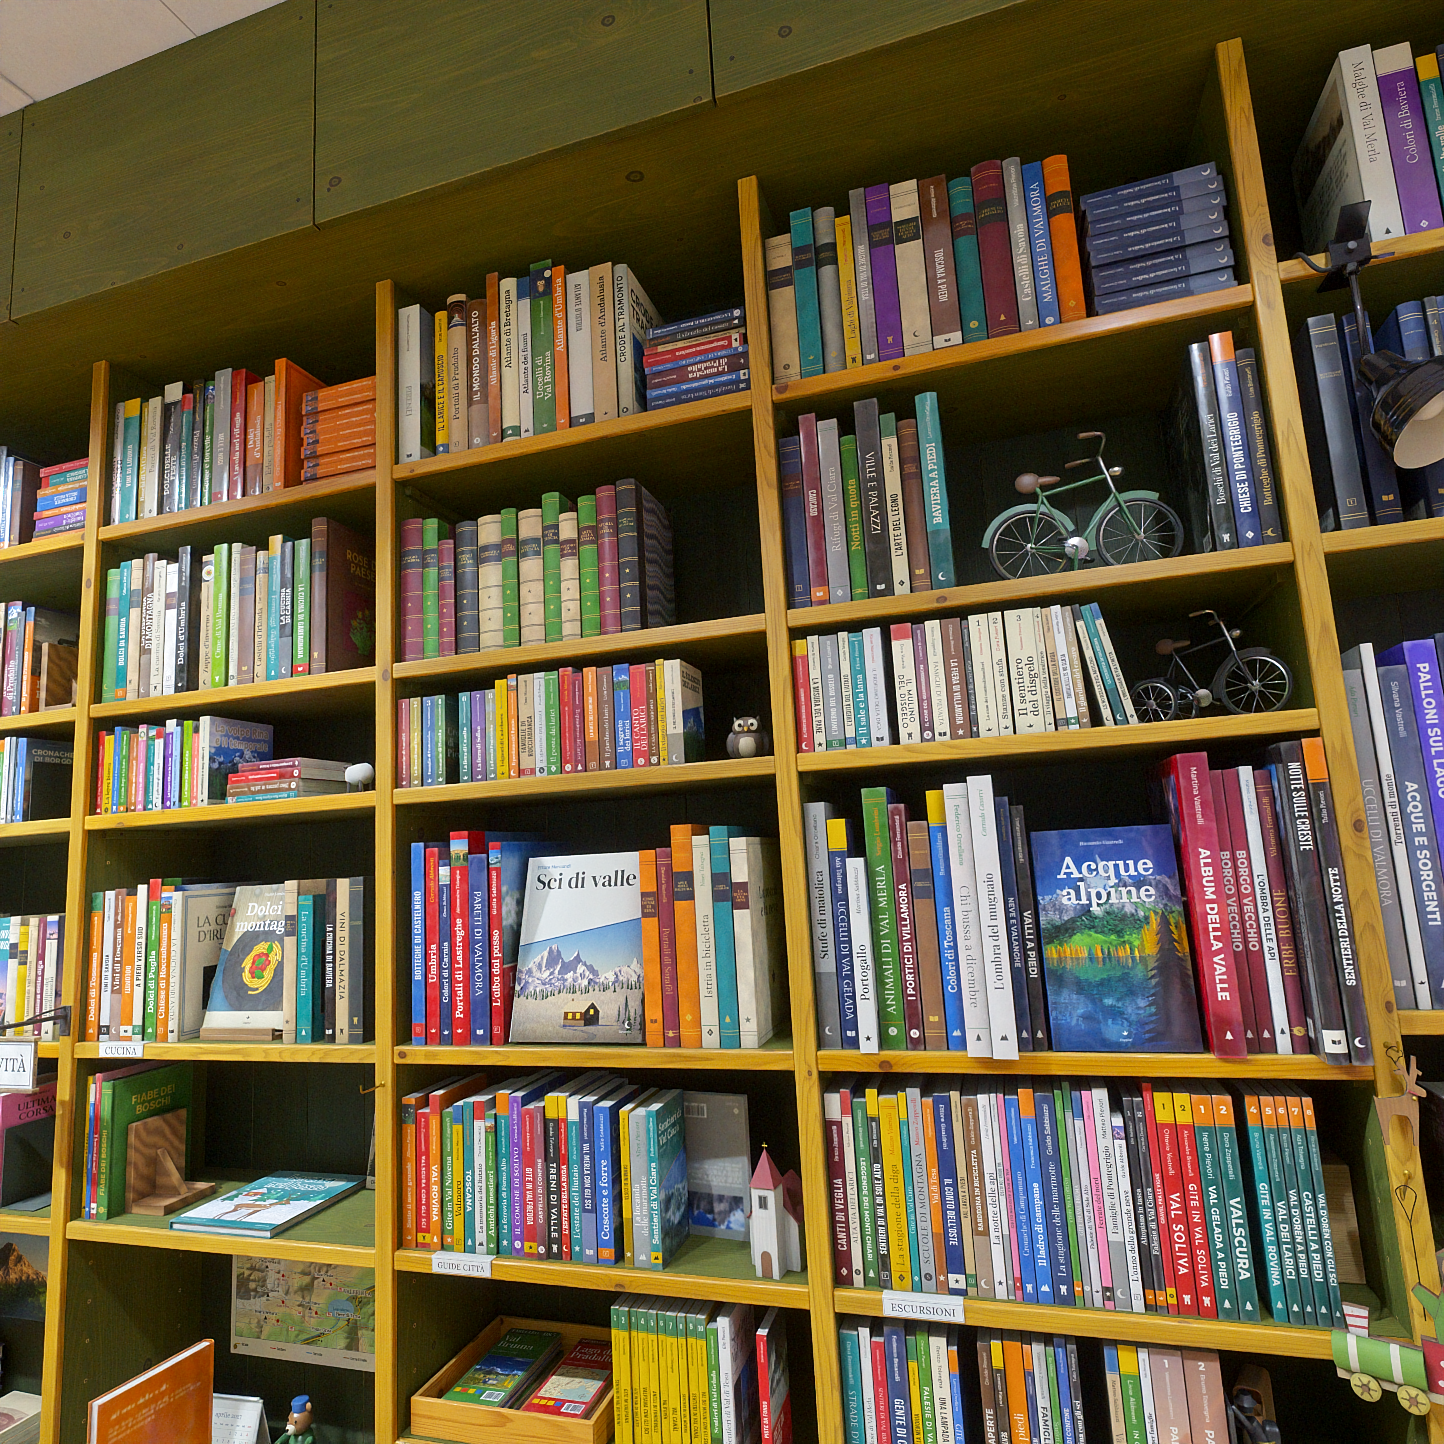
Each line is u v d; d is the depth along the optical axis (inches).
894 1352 45.26
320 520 62.94
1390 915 41.43
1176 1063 42.54
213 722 64.16
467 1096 57.62
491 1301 62.63
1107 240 49.31
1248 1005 42.54
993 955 44.48
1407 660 42.52
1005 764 53.03
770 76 47.92
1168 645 49.07
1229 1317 41.31
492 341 60.32
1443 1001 40.37
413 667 58.38
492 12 54.28
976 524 59.79
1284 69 49.61
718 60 49.03
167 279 61.69
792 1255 48.56
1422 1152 43.54
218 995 63.32
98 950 64.47
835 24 47.13
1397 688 42.39
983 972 44.97
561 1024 53.32
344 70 57.39
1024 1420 43.18
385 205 55.34
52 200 64.51
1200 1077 45.84
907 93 49.81
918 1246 46.03
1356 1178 43.84
